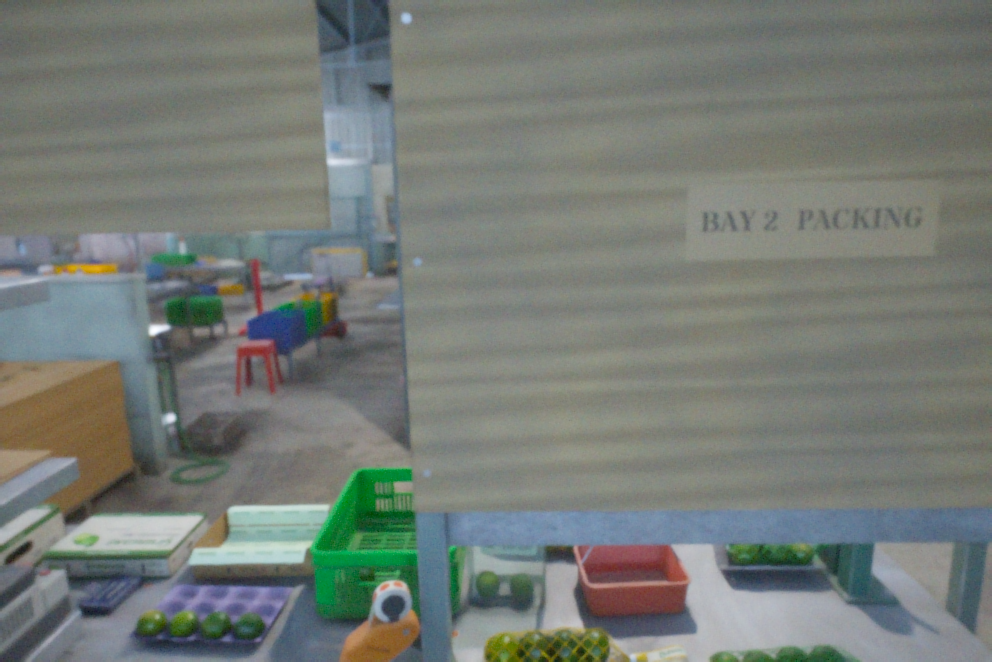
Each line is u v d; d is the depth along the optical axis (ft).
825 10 2.385
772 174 2.507
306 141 2.681
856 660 3.654
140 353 13.063
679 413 2.712
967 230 2.532
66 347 13.075
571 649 3.500
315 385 20.211
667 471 2.765
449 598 3.018
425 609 2.962
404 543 5.149
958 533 2.921
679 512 2.934
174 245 50.923
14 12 2.607
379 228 50.264
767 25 2.400
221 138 2.687
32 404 10.519
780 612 4.270
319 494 12.564
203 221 2.759
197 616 4.142
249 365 20.228
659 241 2.570
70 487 11.367
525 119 2.488
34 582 3.872
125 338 13.007
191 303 27.300
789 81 2.438
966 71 2.415
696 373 2.675
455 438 2.758
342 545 4.956
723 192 2.524
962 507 2.766
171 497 12.577
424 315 2.653
